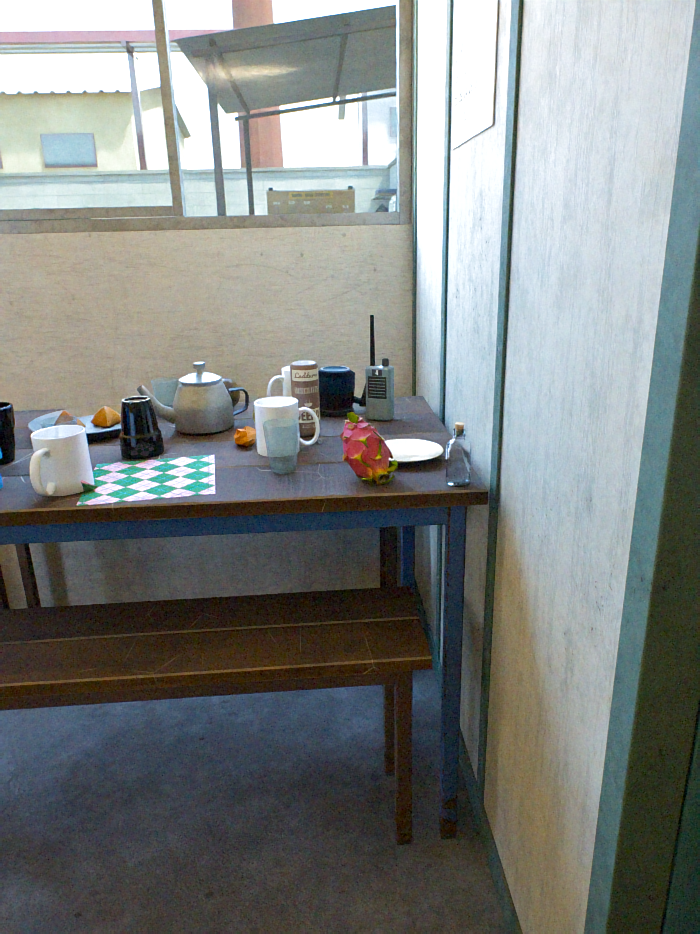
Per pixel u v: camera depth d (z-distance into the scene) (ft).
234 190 38.324
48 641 4.079
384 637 4.017
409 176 6.207
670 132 1.781
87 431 4.758
